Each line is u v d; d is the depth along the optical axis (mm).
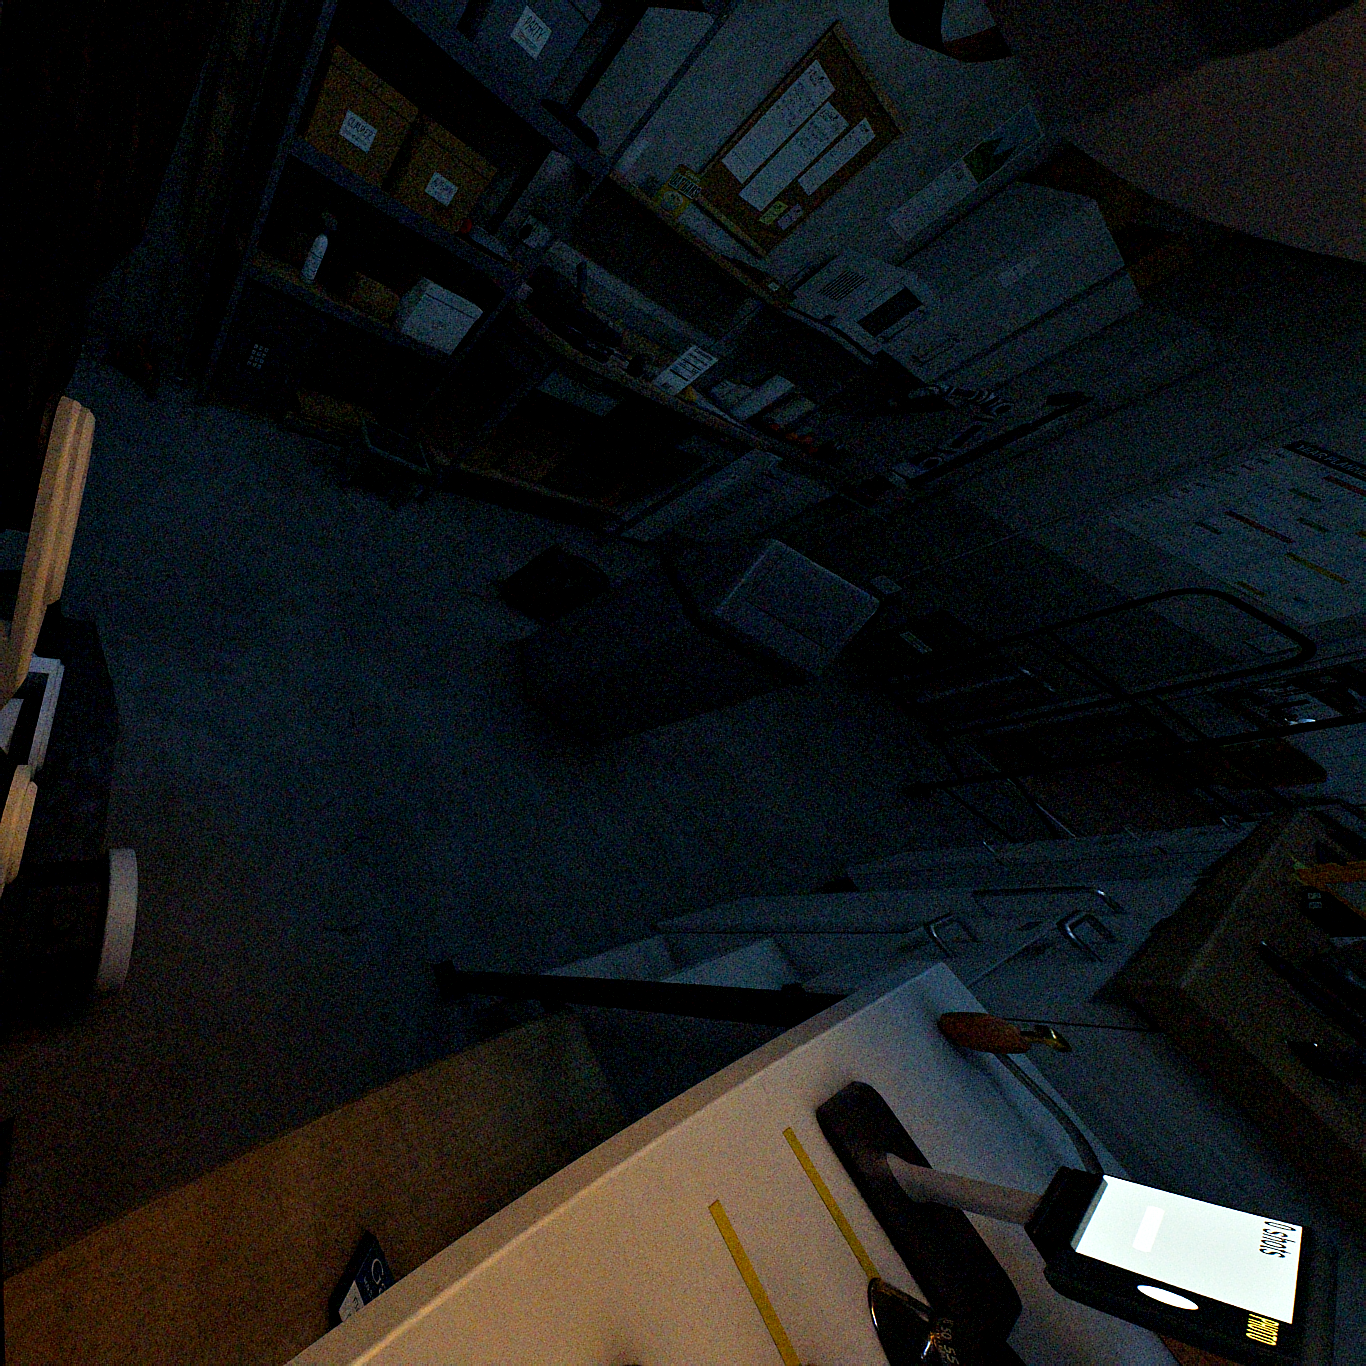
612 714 1699
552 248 2298
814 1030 432
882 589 3909
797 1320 291
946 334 2798
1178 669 3011
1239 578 2908
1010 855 1580
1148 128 54
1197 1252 286
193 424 2041
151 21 129
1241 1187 468
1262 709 3399
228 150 1797
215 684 1268
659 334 2808
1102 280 2748
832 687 3288
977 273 2535
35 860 744
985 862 1577
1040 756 4178
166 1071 791
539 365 1970
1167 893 899
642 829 1638
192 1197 537
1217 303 3058
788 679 1389
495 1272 246
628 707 1655
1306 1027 539
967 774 3242
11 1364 445
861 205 2443
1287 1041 498
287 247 1949
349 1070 894
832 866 1970
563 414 3172
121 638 1234
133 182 158
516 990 910
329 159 1549
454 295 2010
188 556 1527
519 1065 755
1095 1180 329
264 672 1364
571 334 1909
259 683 1332
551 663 1803
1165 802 4834
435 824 1294
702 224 2355
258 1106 814
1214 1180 478
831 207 2420
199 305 1913
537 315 2090
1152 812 4423
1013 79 2151
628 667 1559
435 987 1043
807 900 1291
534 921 1245
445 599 2026
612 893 1412
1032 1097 484
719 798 1943
